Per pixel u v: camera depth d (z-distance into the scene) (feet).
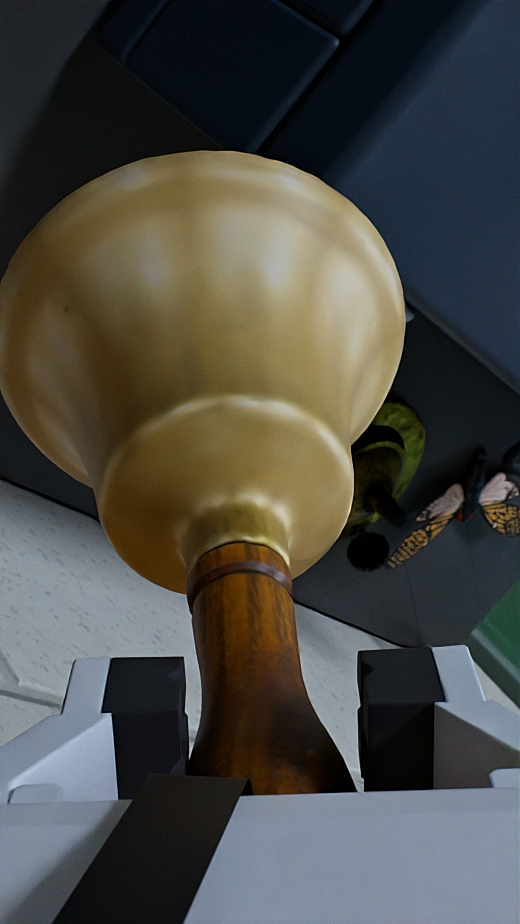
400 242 1.398
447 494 2.553
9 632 1.528
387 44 1.312
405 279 1.437
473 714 0.537
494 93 1.347
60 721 0.542
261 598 0.678
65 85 1.630
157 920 0.347
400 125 1.302
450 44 1.281
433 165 1.359
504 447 2.619
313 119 1.338
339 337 0.825
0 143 1.627
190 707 1.722
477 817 0.424
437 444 2.490
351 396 0.832
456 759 0.542
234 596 0.677
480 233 1.460
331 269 0.832
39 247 0.828
